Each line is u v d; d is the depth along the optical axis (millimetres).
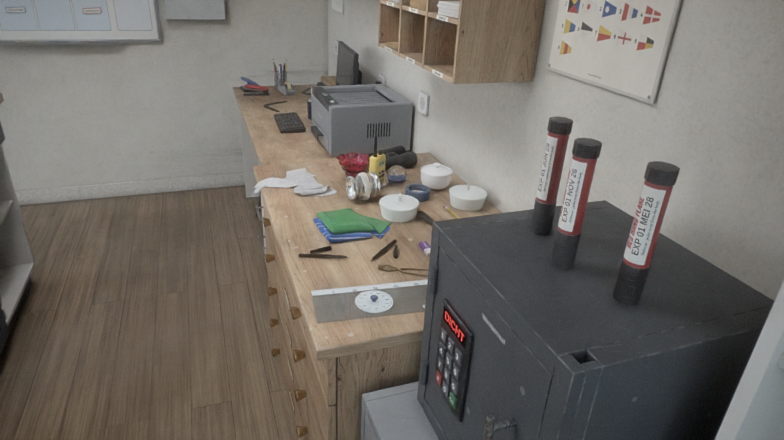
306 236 1475
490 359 757
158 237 3047
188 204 3453
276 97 3097
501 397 739
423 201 1720
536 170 1484
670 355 626
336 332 1107
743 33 889
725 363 677
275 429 1862
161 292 2566
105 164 3410
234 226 3208
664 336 643
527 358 664
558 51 1327
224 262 2836
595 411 623
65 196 3404
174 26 3210
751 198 907
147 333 2291
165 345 2228
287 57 3509
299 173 1875
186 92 3391
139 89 3292
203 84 3405
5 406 1901
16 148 3202
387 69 2527
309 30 3484
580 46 1251
